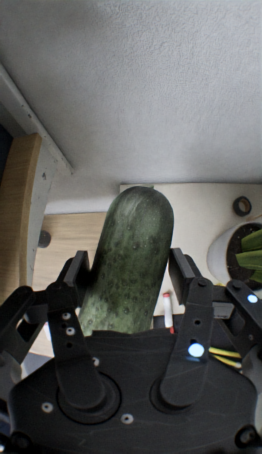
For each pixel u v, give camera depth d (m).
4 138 0.216
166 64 0.152
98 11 0.086
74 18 0.090
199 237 0.445
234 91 0.174
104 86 0.186
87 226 0.757
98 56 0.141
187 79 0.171
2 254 0.198
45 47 0.118
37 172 0.256
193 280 0.087
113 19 0.096
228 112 0.217
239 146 0.299
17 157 0.229
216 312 0.080
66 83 0.174
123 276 0.105
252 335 0.055
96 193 0.560
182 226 0.454
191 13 0.082
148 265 0.109
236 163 0.366
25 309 0.071
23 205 0.212
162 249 0.116
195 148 0.324
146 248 0.111
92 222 0.759
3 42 0.093
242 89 0.167
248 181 0.458
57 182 0.465
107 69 0.160
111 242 0.115
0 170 0.217
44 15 0.079
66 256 0.735
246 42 0.097
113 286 0.104
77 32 0.107
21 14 0.069
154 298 0.112
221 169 0.401
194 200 0.467
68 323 0.058
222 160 0.359
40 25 0.089
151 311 0.110
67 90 0.186
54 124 0.248
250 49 0.104
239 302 0.067
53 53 0.128
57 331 0.054
